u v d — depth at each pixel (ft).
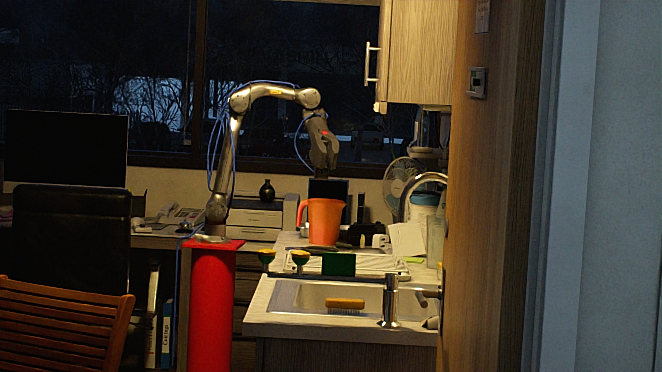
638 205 6.965
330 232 15.169
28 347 12.044
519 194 7.375
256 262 19.439
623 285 7.004
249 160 21.275
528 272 7.210
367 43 14.309
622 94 6.915
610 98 6.917
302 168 21.027
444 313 10.106
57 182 20.599
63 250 18.089
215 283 14.539
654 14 6.875
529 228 7.393
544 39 7.089
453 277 9.659
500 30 7.969
